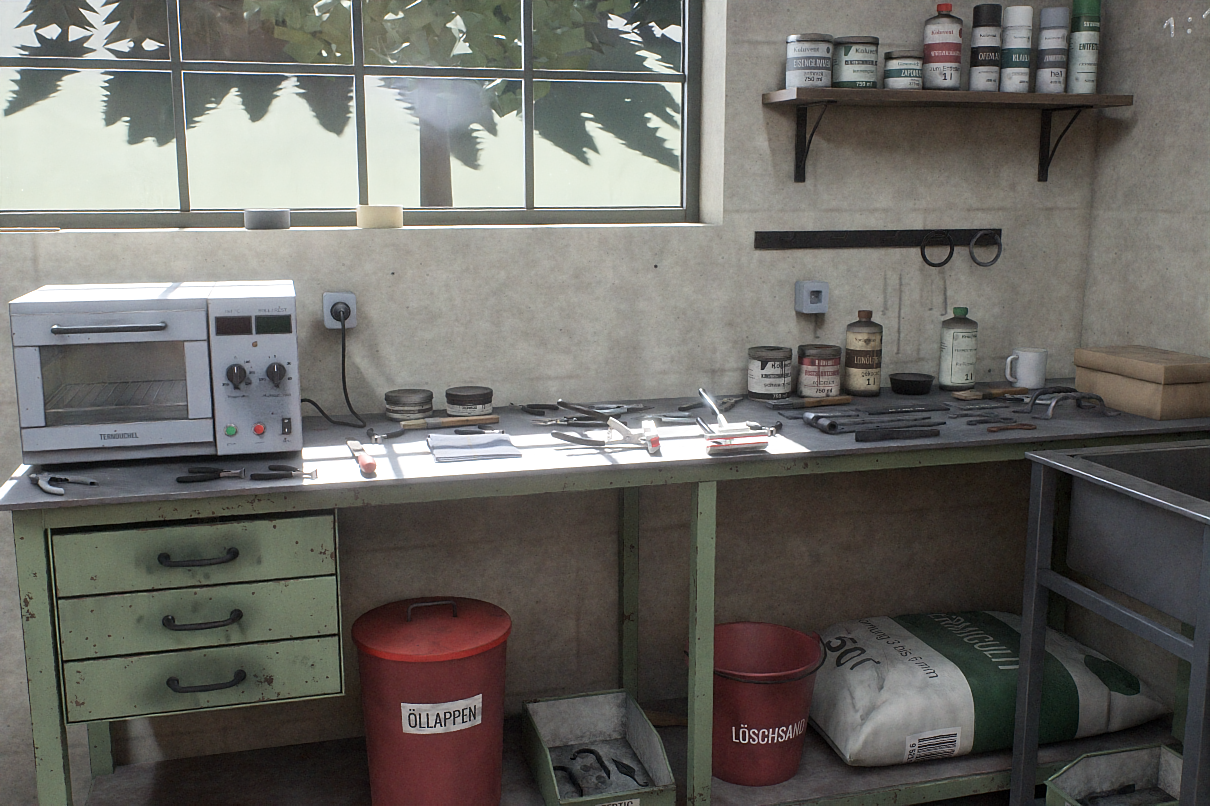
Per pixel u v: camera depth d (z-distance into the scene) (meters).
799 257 2.812
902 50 2.646
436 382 2.630
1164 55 2.732
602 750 2.596
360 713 2.716
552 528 2.764
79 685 1.971
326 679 2.083
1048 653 2.675
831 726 2.534
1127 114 2.859
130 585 1.965
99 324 2.023
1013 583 3.139
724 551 2.894
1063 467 2.195
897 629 2.785
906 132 2.831
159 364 2.369
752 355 2.715
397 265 2.563
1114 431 2.403
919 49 2.803
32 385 2.011
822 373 2.733
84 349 2.327
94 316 2.018
